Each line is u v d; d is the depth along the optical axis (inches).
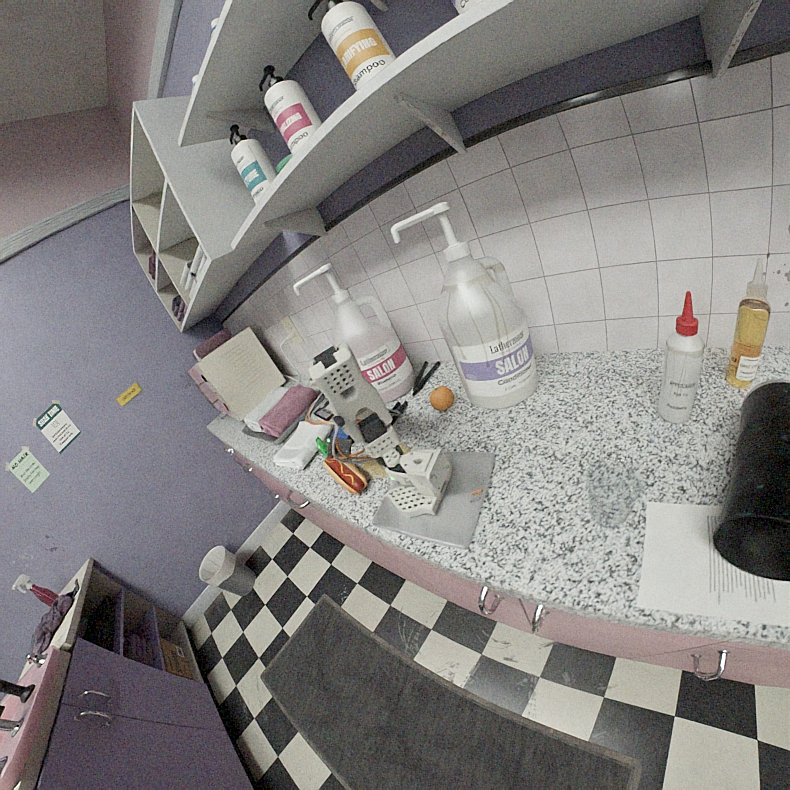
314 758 18.11
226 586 47.39
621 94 7.02
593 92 7.78
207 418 57.31
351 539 33.99
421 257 22.50
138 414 44.41
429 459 13.58
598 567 8.20
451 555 11.92
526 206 15.28
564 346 20.62
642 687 14.03
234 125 16.04
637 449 11.26
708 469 7.99
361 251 25.26
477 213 17.45
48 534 24.54
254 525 64.88
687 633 4.51
